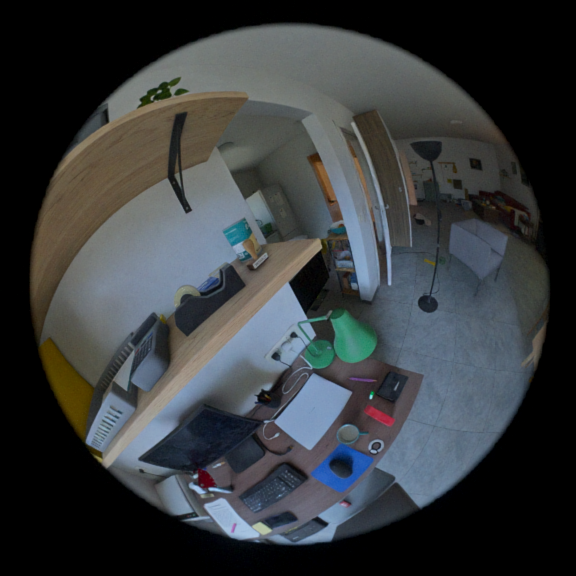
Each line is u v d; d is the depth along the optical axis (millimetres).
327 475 219
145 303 300
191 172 323
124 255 237
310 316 2001
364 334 358
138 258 272
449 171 2092
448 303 1071
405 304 1430
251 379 600
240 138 1297
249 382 594
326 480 198
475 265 768
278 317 668
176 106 64
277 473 262
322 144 824
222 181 404
